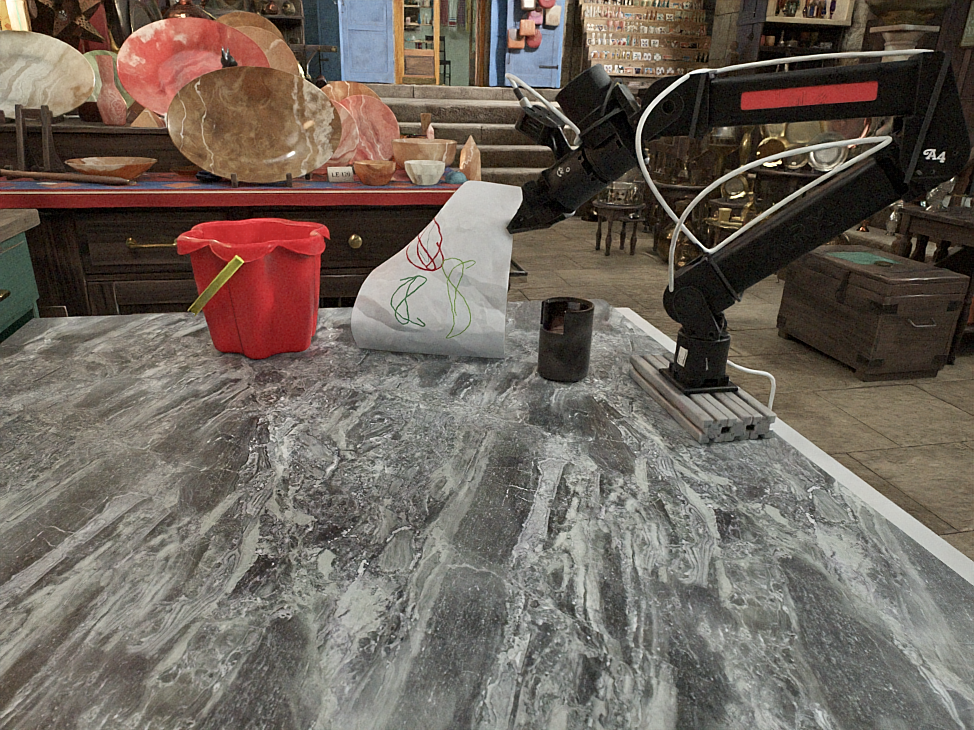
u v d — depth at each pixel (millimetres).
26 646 464
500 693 438
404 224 1650
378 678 447
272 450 722
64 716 414
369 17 10017
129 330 1059
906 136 646
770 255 742
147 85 1797
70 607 499
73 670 446
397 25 10354
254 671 449
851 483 696
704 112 715
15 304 1256
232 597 514
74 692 430
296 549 569
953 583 550
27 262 1317
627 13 10339
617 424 800
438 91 10416
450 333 943
